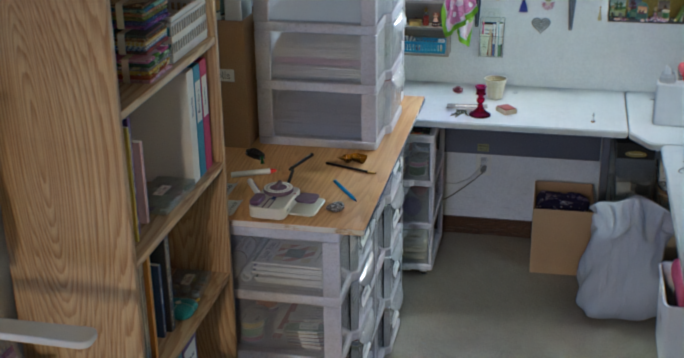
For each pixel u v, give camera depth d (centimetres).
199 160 266.8
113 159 214.2
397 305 413.6
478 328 411.4
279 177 317.9
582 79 451.1
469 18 435.1
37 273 229.5
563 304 427.8
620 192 434.9
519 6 444.4
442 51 451.1
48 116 213.3
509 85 457.4
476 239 484.2
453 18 441.1
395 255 373.6
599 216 406.3
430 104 435.2
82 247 224.3
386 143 343.2
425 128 427.9
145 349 233.4
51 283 229.8
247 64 331.9
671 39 436.7
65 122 213.1
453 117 420.0
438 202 457.7
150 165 264.8
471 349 397.4
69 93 210.2
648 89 446.9
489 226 486.1
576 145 455.5
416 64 463.8
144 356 233.1
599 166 464.9
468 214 487.2
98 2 201.1
